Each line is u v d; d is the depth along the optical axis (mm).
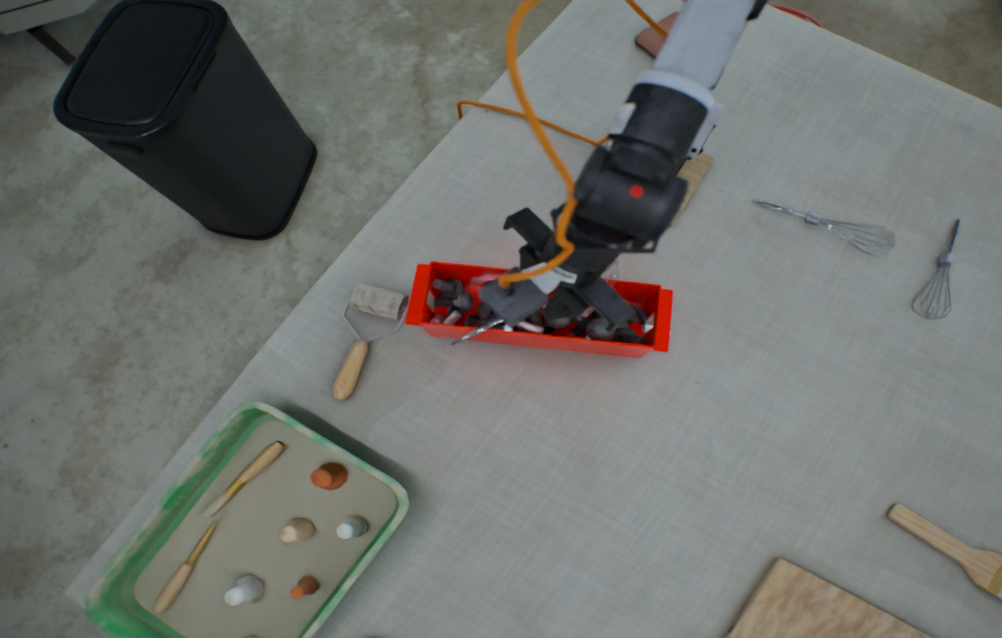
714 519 699
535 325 724
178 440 1570
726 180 825
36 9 1684
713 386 745
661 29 595
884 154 836
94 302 1686
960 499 699
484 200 820
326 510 704
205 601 674
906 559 680
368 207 1756
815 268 787
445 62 1901
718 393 742
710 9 402
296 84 1887
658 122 402
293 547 692
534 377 751
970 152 837
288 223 1746
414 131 1827
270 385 752
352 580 630
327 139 1825
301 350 764
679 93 398
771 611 657
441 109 1848
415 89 1872
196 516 703
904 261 789
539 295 510
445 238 805
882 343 757
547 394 745
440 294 778
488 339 738
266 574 683
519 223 560
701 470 716
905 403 734
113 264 1719
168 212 1764
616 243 461
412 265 795
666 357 756
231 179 1405
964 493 701
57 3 1689
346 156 1806
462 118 858
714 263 791
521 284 513
